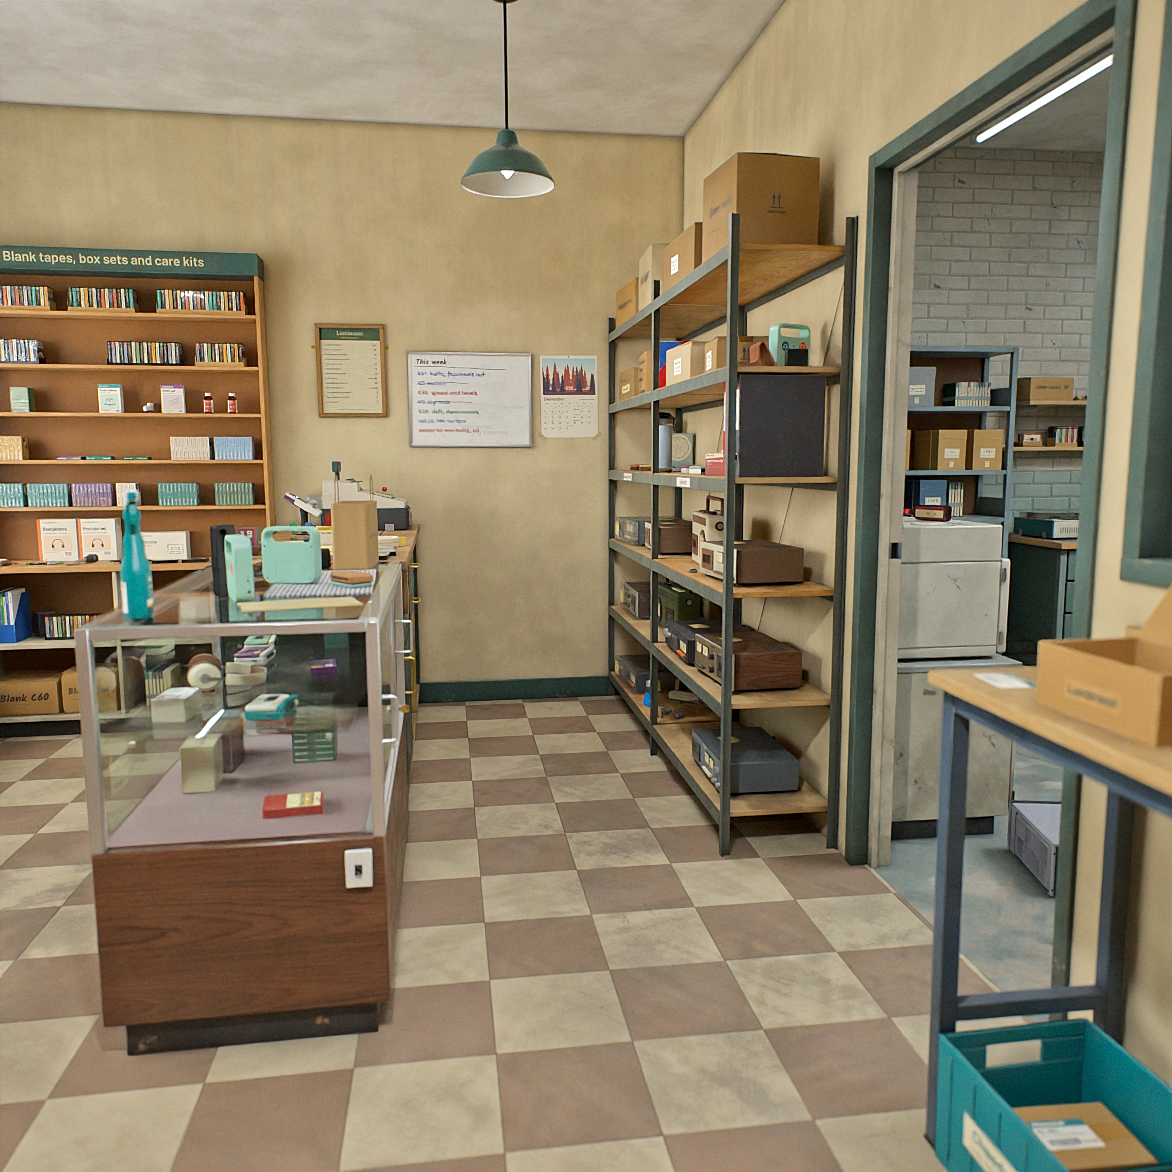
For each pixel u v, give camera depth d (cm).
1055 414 542.4
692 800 363.6
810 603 336.0
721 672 306.7
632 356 502.9
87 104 448.1
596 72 410.4
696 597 426.2
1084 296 535.4
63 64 403.4
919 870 301.9
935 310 523.8
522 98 439.4
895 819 323.2
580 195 488.4
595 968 244.5
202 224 464.6
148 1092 198.5
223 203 464.7
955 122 240.3
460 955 251.3
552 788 377.4
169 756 421.2
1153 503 175.5
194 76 414.9
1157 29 170.6
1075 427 532.6
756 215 301.8
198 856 205.0
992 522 545.0
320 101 443.0
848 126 296.9
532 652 515.9
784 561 318.4
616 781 385.4
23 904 282.4
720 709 308.8
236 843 207.0
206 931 207.4
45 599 475.7
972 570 320.3
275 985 211.2
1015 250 526.0
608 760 412.0
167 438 474.0
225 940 208.2
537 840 326.3
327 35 374.7
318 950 211.5
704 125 454.9
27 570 438.3
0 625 447.7
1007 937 260.1
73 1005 230.1
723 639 303.6
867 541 291.9
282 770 254.0
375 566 312.3
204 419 475.3
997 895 284.8
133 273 451.2
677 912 274.4
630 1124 187.8
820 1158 178.8
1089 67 347.7
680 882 293.6
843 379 298.2
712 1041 214.1
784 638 362.7
